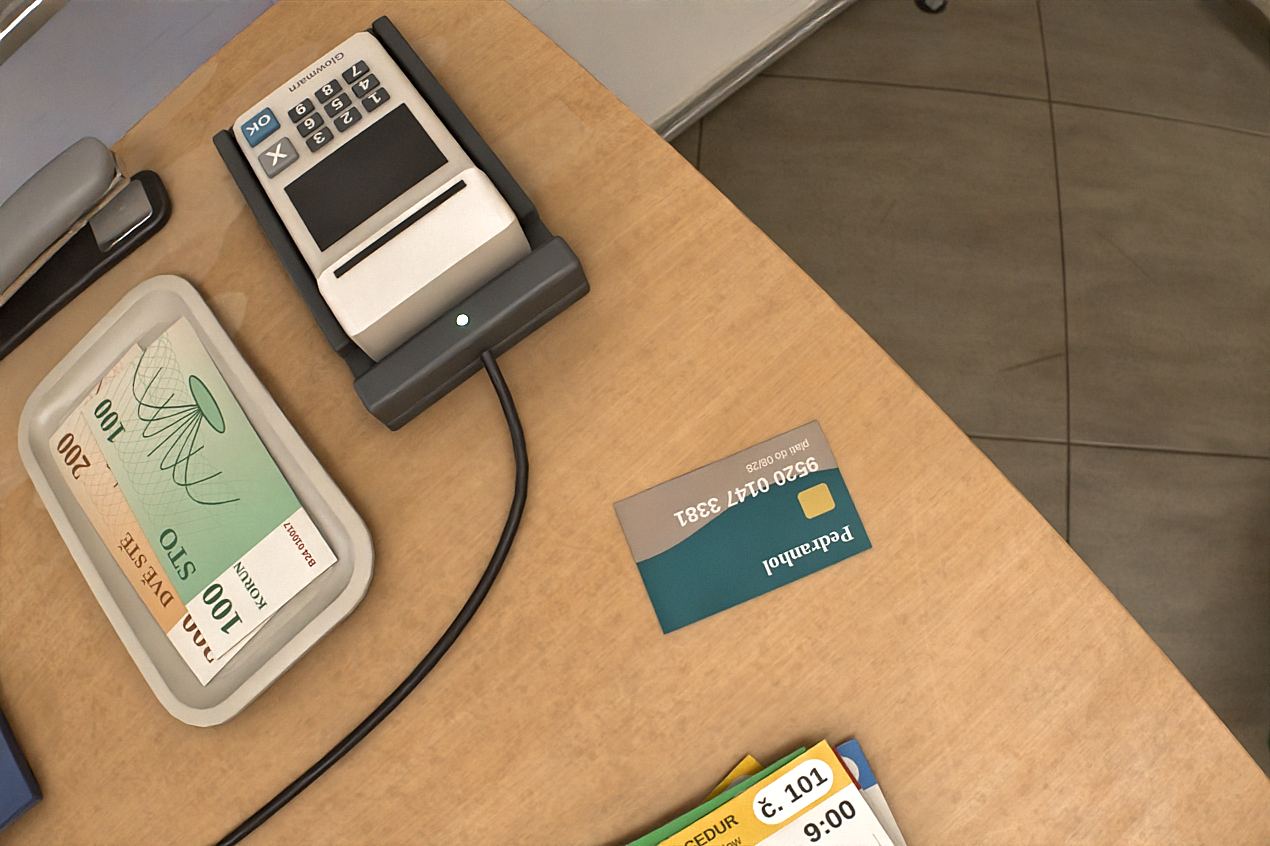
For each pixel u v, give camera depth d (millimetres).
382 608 410
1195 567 1071
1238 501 1082
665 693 389
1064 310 1167
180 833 393
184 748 403
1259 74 1221
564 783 384
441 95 439
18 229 414
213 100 487
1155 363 1137
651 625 397
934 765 370
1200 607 1058
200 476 428
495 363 411
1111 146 1215
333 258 396
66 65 1156
